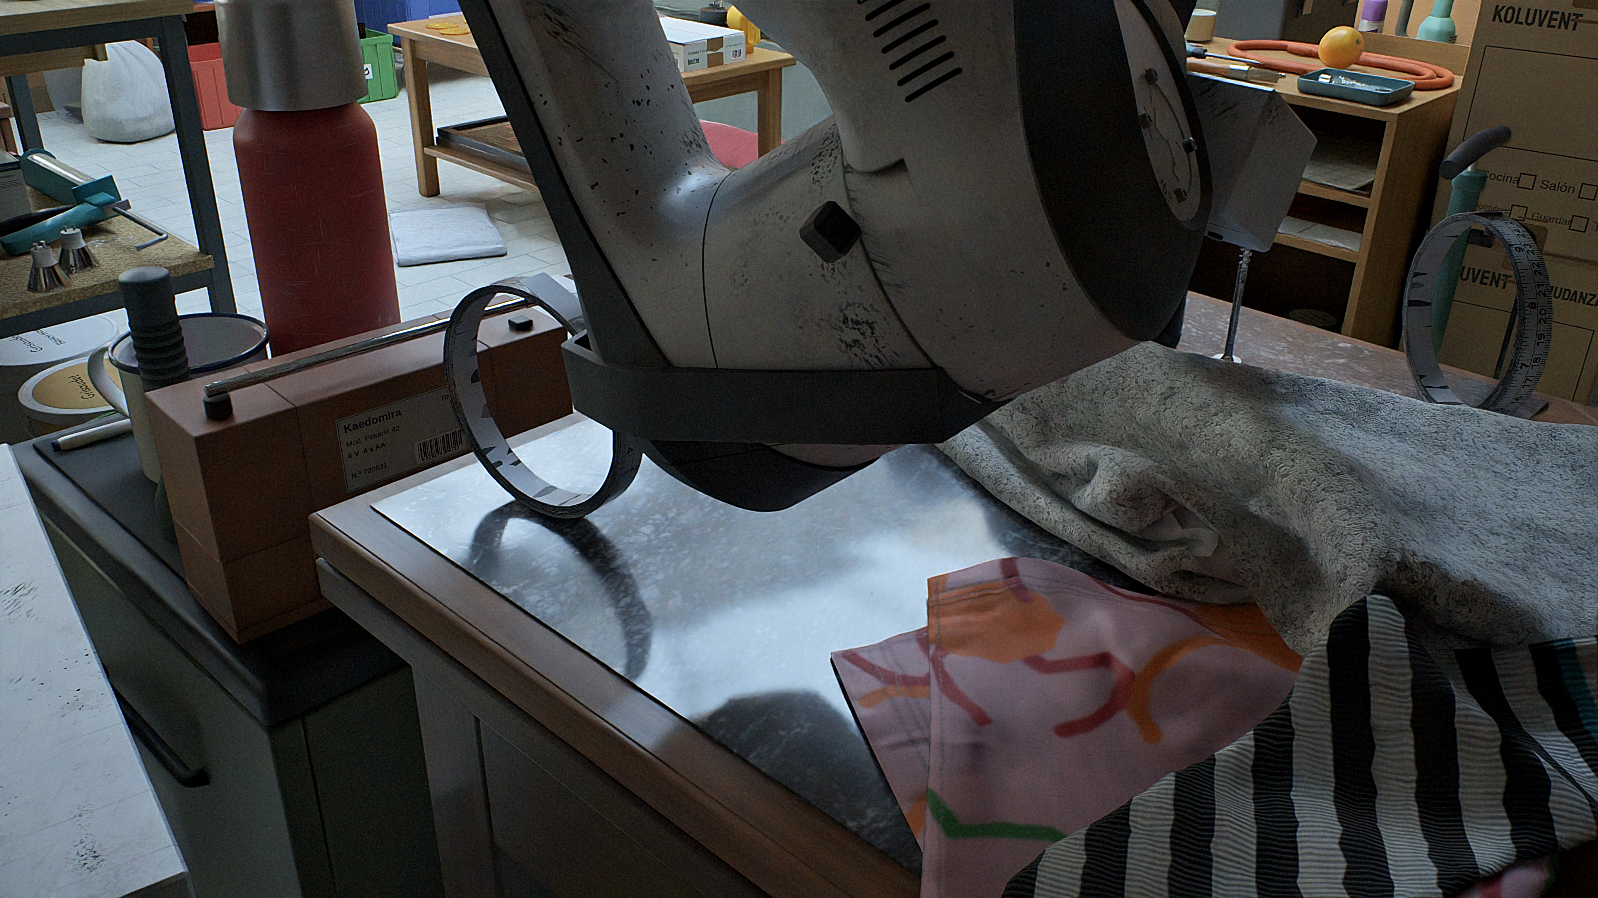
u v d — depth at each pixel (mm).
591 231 386
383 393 653
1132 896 337
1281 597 439
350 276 785
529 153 384
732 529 505
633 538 498
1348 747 378
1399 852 345
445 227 3097
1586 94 1857
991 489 528
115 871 446
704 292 367
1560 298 1971
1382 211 1957
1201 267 2523
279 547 642
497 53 374
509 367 700
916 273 334
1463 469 492
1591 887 352
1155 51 361
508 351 696
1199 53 2155
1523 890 335
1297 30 2688
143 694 781
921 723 402
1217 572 456
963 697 410
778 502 406
